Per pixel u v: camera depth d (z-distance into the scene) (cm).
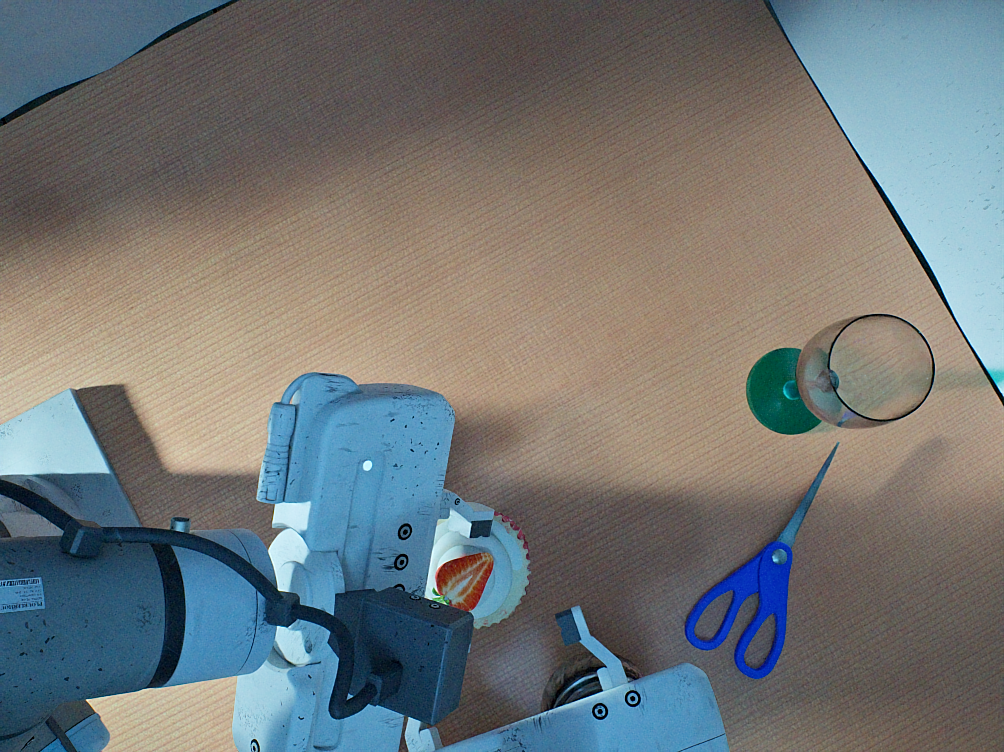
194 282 75.9
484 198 76.4
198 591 35.5
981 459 74.2
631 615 73.2
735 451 74.4
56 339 75.5
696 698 46.1
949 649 72.8
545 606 73.3
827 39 72.0
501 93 77.3
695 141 76.8
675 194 76.4
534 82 77.3
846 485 74.0
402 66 77.5
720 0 77.9
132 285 75.9
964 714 72.3
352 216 76.3
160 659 34.5
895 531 73.7
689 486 74.1
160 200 76.6
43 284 75.9
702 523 73.8
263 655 37.8
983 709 72.3
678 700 46.2
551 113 77.1
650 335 75.3
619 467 74.3
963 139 62.9
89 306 75.7
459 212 76.3
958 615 73.0
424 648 35.8
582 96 77.2
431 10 78.0
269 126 77.1
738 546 73.6
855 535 73.7
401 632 36.2
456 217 76.3
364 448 40.8
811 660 72.8
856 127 74.7
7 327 75.6
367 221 76.3
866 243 75.9
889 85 67.4
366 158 76.8
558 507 74.0
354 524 41.5
